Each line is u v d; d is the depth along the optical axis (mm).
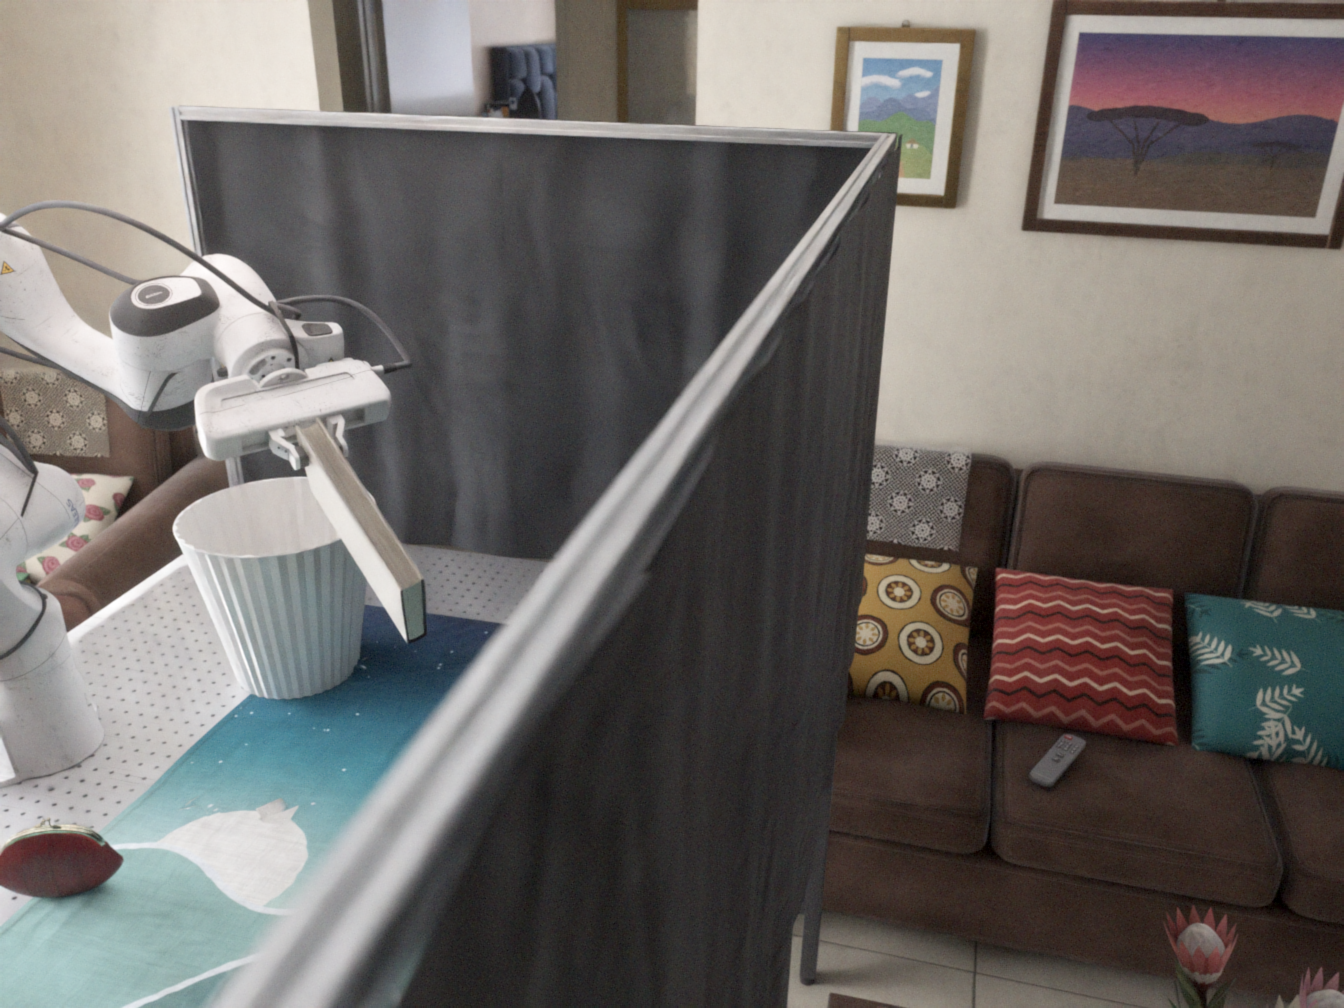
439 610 1908
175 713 1622
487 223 1853
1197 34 2303
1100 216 2488
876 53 2474
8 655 1417
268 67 2866
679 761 434
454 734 276
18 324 1265
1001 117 2469
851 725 2365
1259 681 2298
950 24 2423
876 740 2320
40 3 2961
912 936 2407
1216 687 2328
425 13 5202
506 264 1872
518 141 1787
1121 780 2212
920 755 2273
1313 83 2285
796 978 2298
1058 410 2688
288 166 1901
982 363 2691
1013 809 2142
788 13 2498
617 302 1857
